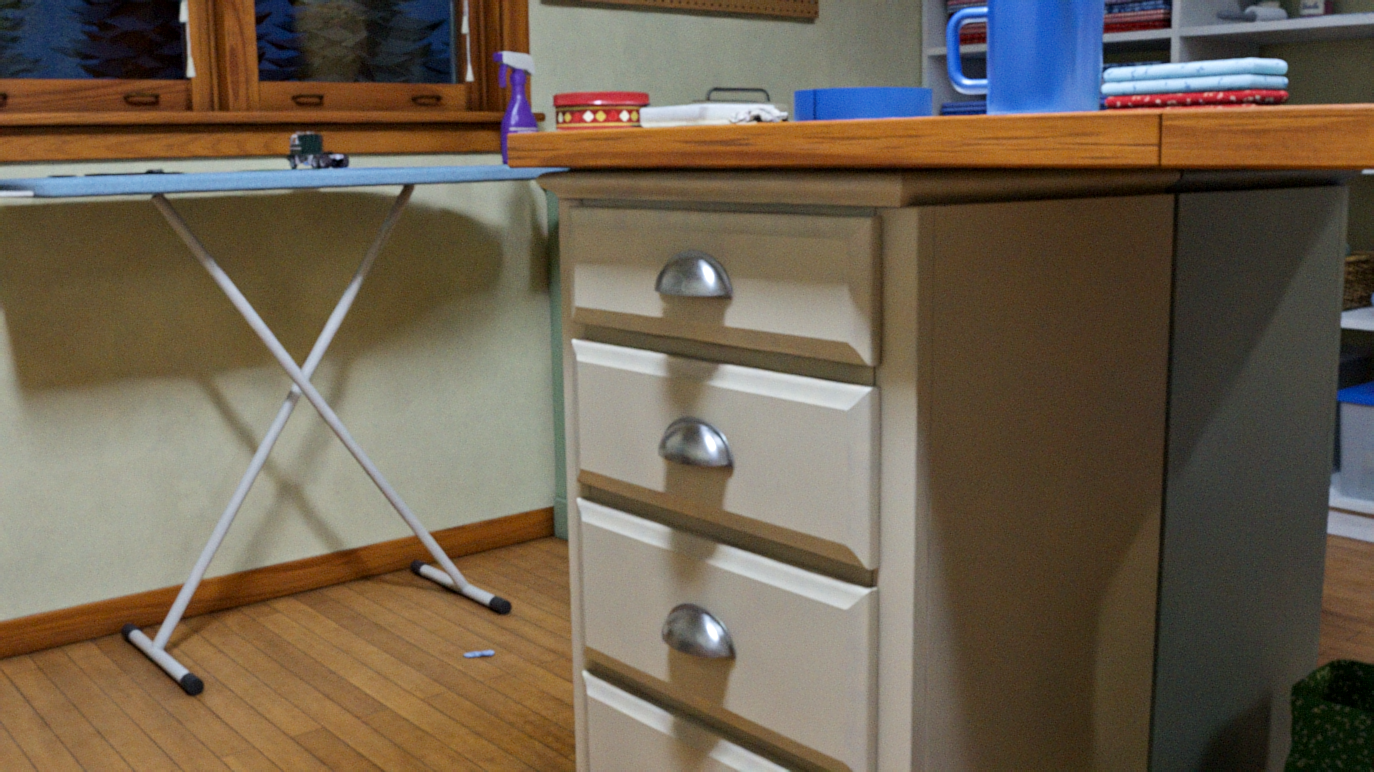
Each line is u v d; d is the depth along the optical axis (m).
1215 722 1.455
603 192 1.328
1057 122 0.878
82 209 2.394
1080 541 1.237
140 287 2.478
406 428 2.873
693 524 1.299
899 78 3.734
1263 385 1.432
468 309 2.937
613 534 1.370
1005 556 1.164
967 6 3.686
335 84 2.745
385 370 2.825
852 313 1.080
